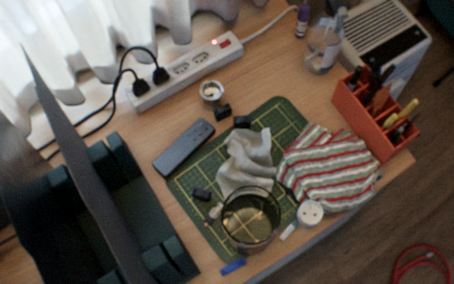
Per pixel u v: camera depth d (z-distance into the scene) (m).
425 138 1.448
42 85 0.542
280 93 0.871
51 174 0.701
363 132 0.797
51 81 0.741
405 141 0.731
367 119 0.756
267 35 0.925
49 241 0.500
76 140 0.650
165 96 0.863
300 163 0.763
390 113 0.780
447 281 1.242
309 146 0.801
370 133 0.772
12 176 0.483
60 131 0.498
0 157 0.468
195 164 0.819
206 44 0.877
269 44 0.916
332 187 0.752
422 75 1.544
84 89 0.895
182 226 0.779
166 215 0.775
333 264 1.305
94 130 0.850
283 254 0.753
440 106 1.493
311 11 1.270
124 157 0.741
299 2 1.187
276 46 0.914
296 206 0.781
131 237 0.687
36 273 0.752
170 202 0.797
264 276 1.205
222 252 0.756
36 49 0.637
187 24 0.811
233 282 0.738
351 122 0.822
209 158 0.822
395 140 0.730
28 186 0.539
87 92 0.892
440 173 1.396
